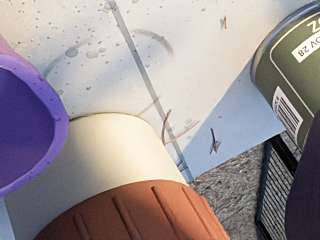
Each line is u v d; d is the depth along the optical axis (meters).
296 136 0.327
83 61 0.288
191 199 0.298
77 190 0.289
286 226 0.088
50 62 0.279
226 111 0.377
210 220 0.303
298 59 0.318
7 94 0.266
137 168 0.299
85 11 0.264
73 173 0.295
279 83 0.328
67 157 0.300
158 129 0.360
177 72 0.325
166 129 0.363
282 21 0.329
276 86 0.331
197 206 0.296
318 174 0.079
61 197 0.290
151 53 0.304
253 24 0.322
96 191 0.287
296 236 0.084
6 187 0.260
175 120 0.360
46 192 0.295
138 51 0.299
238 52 0.335
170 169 0.316
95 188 0.288
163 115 0.350
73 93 0.302
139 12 0.279
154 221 0.276
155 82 0.324
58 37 0.269
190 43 0.311
